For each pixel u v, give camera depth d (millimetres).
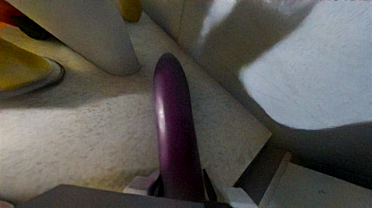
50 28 53
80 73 102
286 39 74
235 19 93
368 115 63
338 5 52
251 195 93
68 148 69
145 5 215
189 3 124
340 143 82
